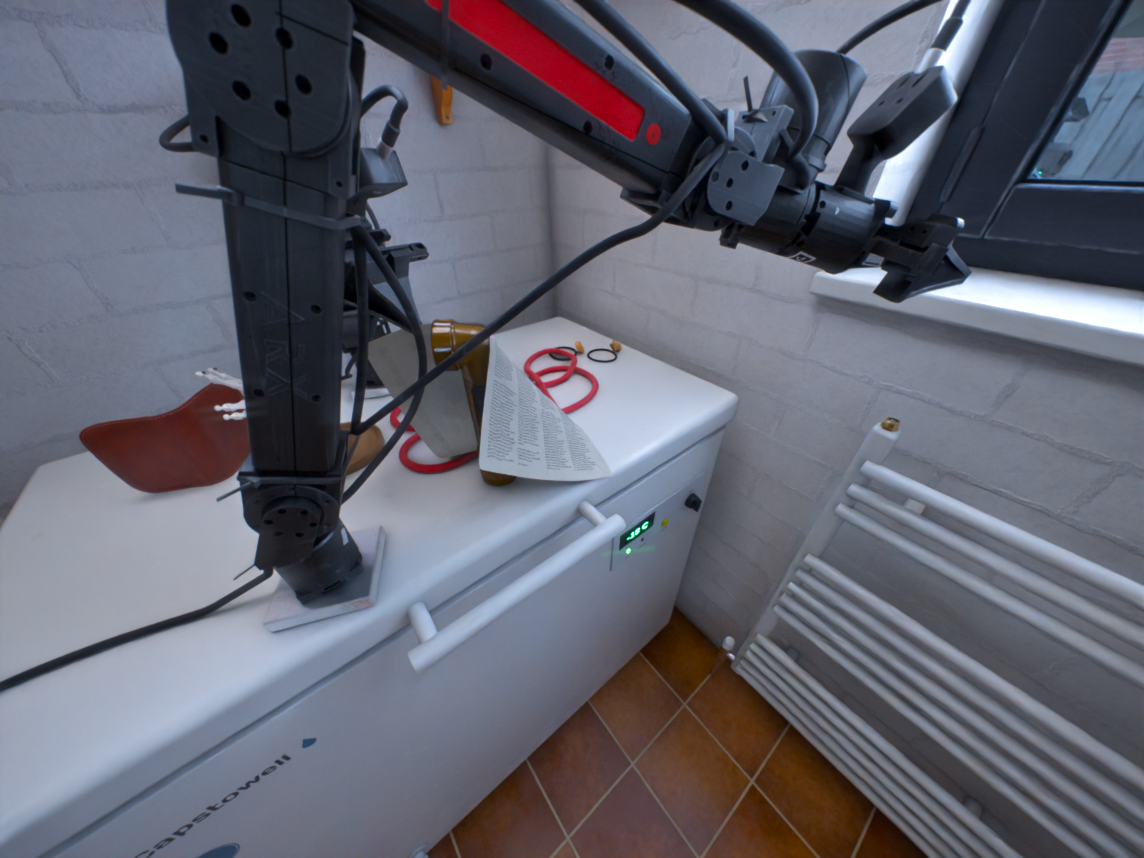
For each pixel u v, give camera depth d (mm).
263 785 362
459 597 419
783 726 946
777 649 772
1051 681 496
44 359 544
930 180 521
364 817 519
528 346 813
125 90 481
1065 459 408
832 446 606
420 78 658
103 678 299
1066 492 417
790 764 887
